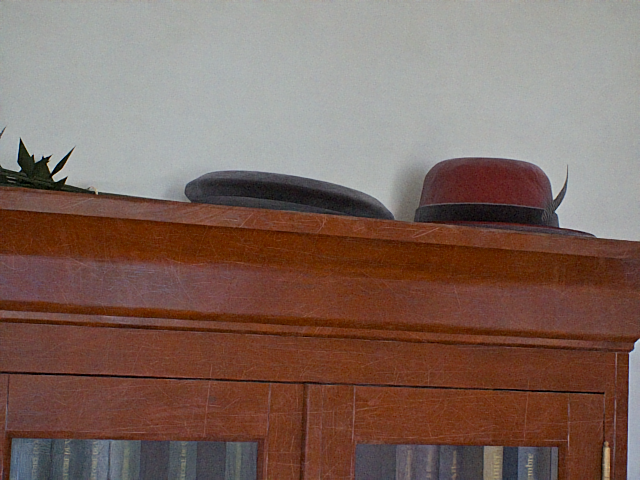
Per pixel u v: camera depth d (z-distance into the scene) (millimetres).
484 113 1913
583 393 1560
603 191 1980
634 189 2001
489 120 1915
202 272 1381
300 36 1814
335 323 1440
